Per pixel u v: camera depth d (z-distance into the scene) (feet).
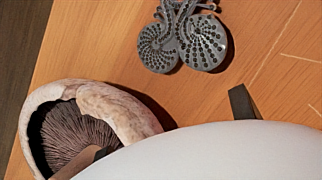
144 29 0.653
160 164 0.173
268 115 0.591
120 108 0.623
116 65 0.745
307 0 0.496
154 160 0.178
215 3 0.574
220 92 0.627
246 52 0.573
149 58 0.659
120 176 0.179
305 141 0.175
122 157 0.196
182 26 0.595
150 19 0.656
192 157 0.170
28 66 6.074
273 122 0.194
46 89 0.700
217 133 0.184
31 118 0.807
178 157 0.173
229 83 0.611
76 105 0.717
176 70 0.663
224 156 0.165
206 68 0.587
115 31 0.714
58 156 0.826
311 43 0.513
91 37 0.757
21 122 0.783
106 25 0.721
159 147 0.188
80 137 0.753
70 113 0.740
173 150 0.180
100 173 0.193
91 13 0.733
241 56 0.581
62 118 0.761
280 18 0.525
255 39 0.557
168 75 0.678
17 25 5.841
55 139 0.807
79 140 0.760
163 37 0.630
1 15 5.991
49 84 0.710
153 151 0.187
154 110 0.730
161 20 0.625
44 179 0.827
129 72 0.732
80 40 0.779
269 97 0.579
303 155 0.164
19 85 6.436
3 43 6.250
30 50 5.883
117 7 0.689
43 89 0.707
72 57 0.814
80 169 0.700
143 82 0.720
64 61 0.835
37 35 5.642
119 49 0.725
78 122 0.736
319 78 0.524
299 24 0.513
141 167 0.177
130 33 0.694
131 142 0.608
